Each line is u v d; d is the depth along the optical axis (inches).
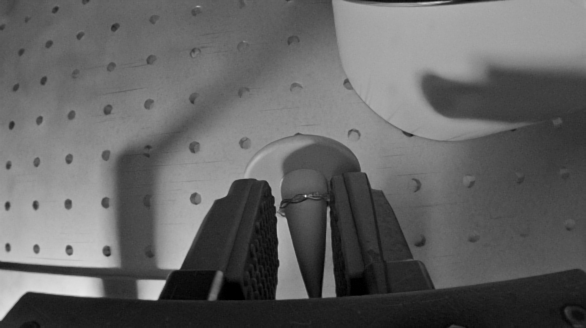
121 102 12.68
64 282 11.46
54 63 13.32
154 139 12.34
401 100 8.47
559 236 10.51
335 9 8.27
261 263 3.12
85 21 13.42
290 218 4.16
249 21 12.57
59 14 13.68
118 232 12.03
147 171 12.20
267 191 3.72
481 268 10.67
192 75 12.51
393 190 11.29
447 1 2.70
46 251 12.25
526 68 4.12
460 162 11.19
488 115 6.70
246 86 12.24
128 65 12.86
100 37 13.21
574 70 3.62
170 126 12.33
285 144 4.21
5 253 12.45
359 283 2.25
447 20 4.16
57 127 12.88
